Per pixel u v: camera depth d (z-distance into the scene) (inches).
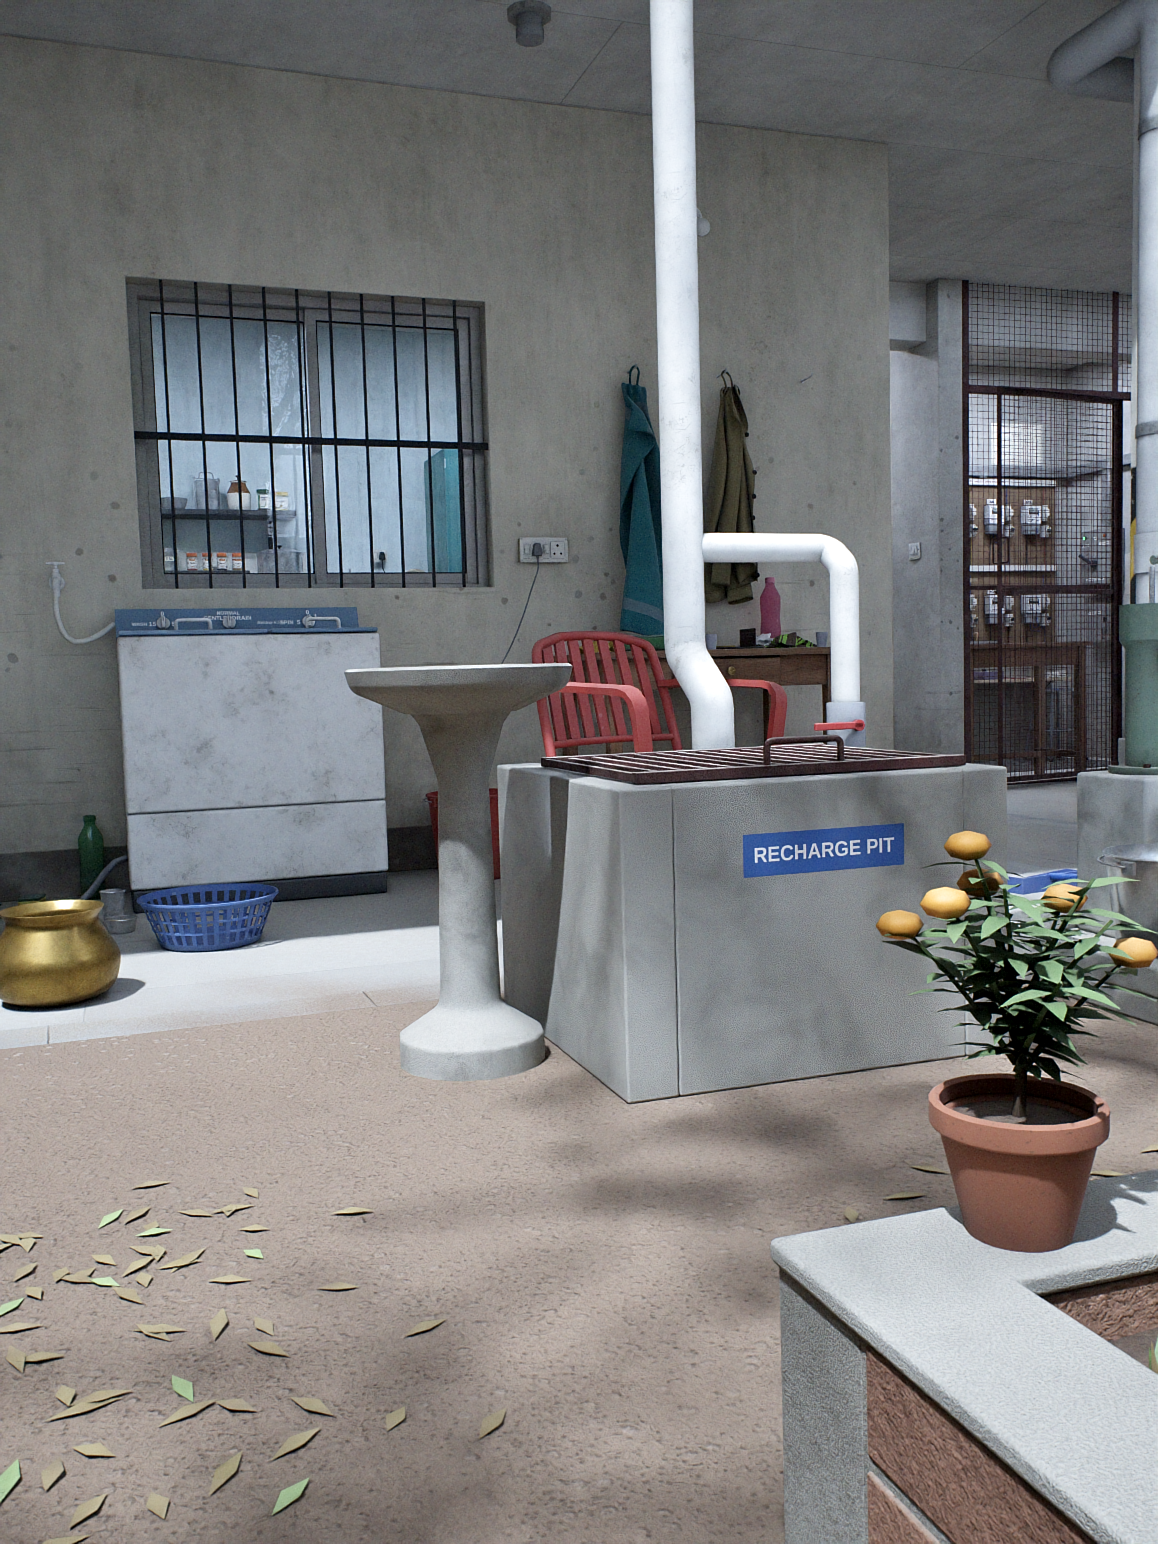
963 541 280.69
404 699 85.96
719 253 195.52
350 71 174.54
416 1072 89.54
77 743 170.12
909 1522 28.43
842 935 86.64
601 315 190.05
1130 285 285.49
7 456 165.55
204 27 162.09
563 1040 93.83
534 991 99.91
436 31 164.46
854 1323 29.92
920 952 34.27
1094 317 293.43
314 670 161.58
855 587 115.50
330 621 176.43
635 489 186.54
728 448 191.82
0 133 163.32
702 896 83.14
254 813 160.19
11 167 163.92
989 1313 29.59
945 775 88.55
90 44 165.74
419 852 185.74
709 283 195.27
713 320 195.82
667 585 113.42
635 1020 82.11
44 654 168.23
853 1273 31.67
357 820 164.38
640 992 82.11
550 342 187.79
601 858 84.53
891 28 167.27
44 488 167.14
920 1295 30.50
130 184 168.47
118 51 167.17
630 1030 82.04
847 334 203.26
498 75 176.81
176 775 156.96
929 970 89.02
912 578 288.63
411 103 179.48
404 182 179.77
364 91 177.35
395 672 84.26
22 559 166.77
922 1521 28.16
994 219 240.08
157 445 175.97
